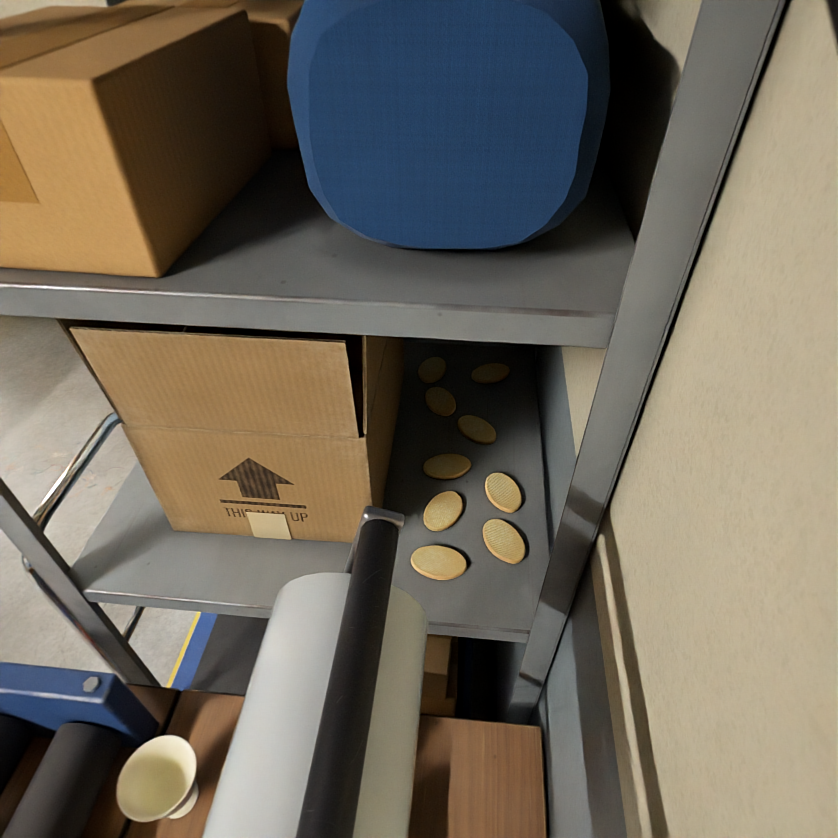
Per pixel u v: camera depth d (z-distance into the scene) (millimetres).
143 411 593
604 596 480
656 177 295
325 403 560
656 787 338
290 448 616
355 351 958
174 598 678
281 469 641
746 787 239
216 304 381
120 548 728
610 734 437
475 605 668
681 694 311
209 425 601
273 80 531
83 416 2305
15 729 646
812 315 215
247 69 488
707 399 303
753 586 244
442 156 338
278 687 295
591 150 347
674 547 335
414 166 343
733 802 249
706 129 278
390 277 391
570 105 316
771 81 257
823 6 221
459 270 397
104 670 1562
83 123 323
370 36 302
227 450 627
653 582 366
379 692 297
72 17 450
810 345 215
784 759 214
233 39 459
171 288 381
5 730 639
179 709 729
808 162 224
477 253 415
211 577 697
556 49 299
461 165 341
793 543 217
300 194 494
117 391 573
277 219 458
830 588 194
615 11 586
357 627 273
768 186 254
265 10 530
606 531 487
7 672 614
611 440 425
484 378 961
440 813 646
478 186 349
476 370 977
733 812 248
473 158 337
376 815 263
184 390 563
